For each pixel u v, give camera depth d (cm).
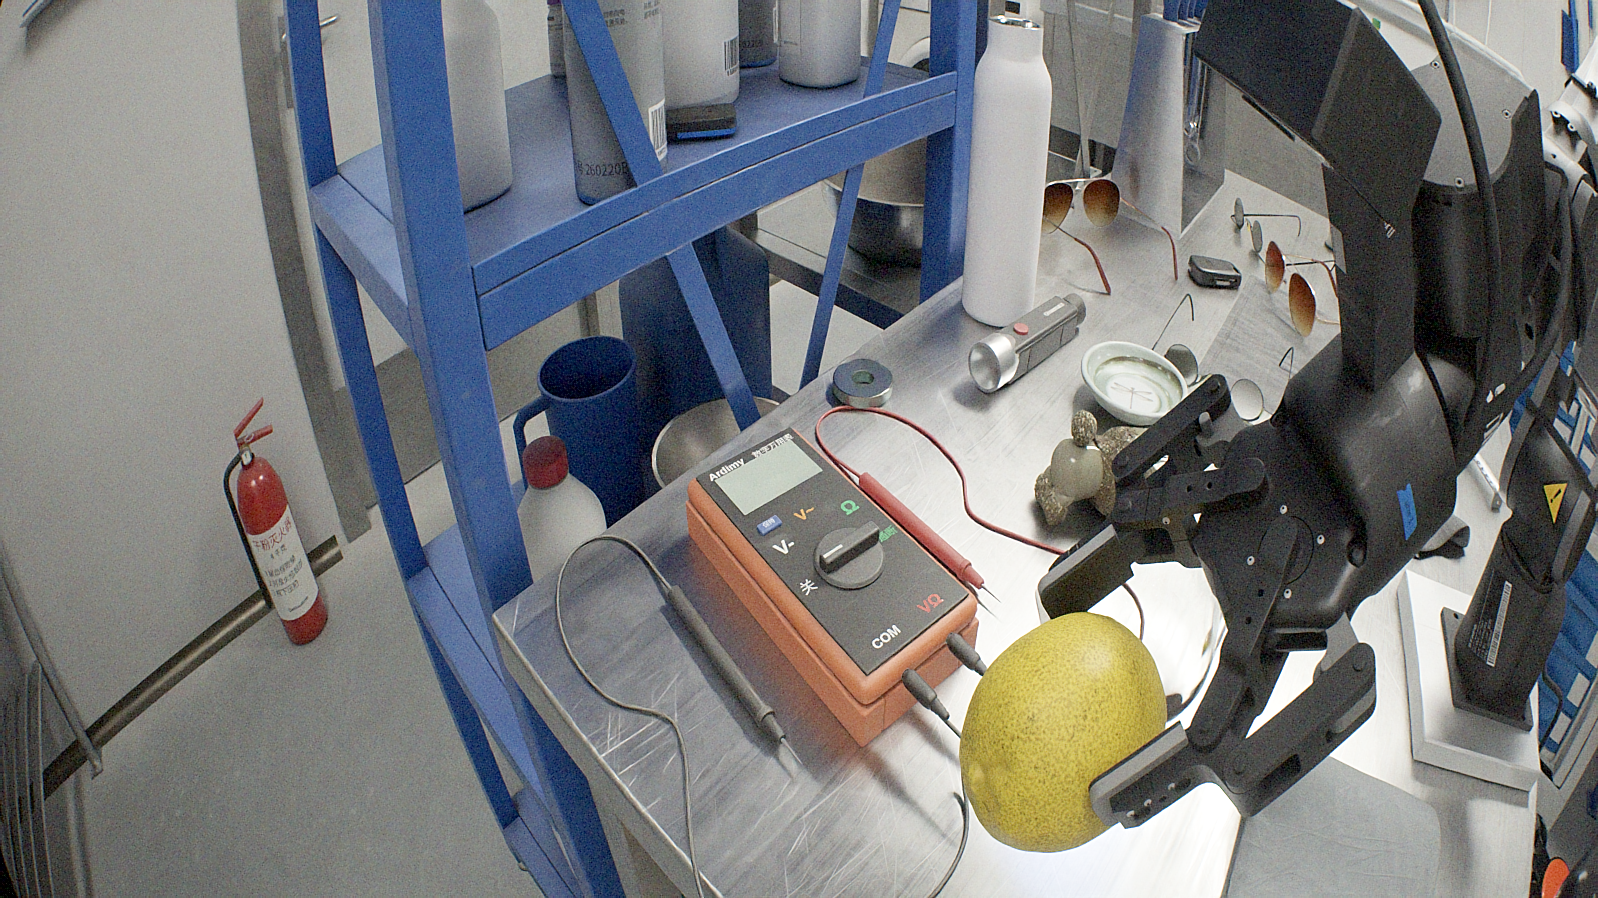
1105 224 88.0
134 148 94.6
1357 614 41.8
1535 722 30.5
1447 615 37.2
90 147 83.9
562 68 78.2
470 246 45.1
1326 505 21.5
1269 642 21.9
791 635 41.0
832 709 39.5
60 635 94.7
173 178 105.6
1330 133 13.4
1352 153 13.6
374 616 151.2
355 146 146.5
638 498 91.0
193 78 102.6
